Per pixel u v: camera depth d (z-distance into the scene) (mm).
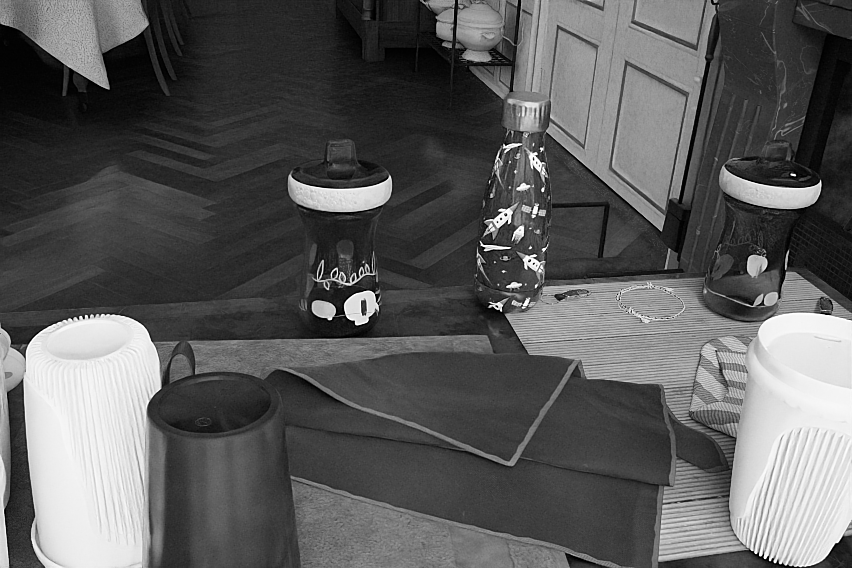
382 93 4481
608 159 3300
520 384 630
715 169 1917
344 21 6381
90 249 2589
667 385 672
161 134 3658
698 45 2616
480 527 512
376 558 487
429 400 616
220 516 371
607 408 612
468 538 505
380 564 483
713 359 705
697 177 2206
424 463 564
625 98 3152
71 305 2270
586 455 566
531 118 685
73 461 419
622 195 3205
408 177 3315
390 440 584
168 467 366
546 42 3890
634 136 3087
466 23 4094
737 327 765
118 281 2408
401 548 495
